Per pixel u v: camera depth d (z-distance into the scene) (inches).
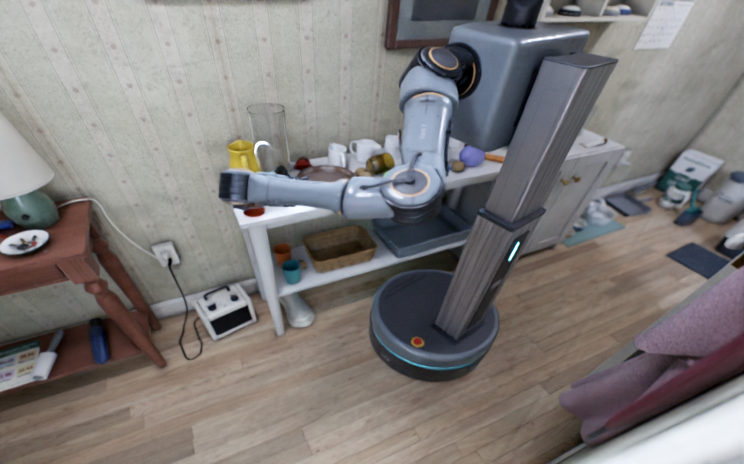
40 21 32.93
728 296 23.12
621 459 12.47
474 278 44.55
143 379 57.95
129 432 51.65
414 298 61.13
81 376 57.86
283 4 40.02
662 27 66.84
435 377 57.05
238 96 45.15
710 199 99.08
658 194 110.83
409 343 54.18
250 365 60.75
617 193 109.46
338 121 53.55
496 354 64.35
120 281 53.61
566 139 31.67
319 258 63.67
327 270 61.08
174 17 36.90
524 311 72.32
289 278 57.45
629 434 30.36
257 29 40.74
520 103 30.85
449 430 53.82
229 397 56.33
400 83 29.00
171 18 36.86
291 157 54.67
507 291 76.38
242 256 65.11
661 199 104.92
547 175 34.52
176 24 37.39
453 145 60.61
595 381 38.56
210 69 41.70
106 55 36.83
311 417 54.49
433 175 22.12
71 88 37.58
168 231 55.00
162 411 54.19
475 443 52.52
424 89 25.60
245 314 63.93
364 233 65.02
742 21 75.46
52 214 39.94
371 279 77.51
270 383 58.50
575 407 41.60
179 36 38.23
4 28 32.16
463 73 29.02
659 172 112.44
